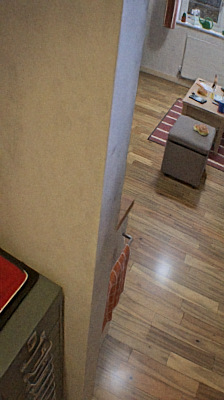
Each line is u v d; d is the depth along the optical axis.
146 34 4.922
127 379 1.536
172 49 4.844
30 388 0.728
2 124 0.610
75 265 0.700
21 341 0.615
